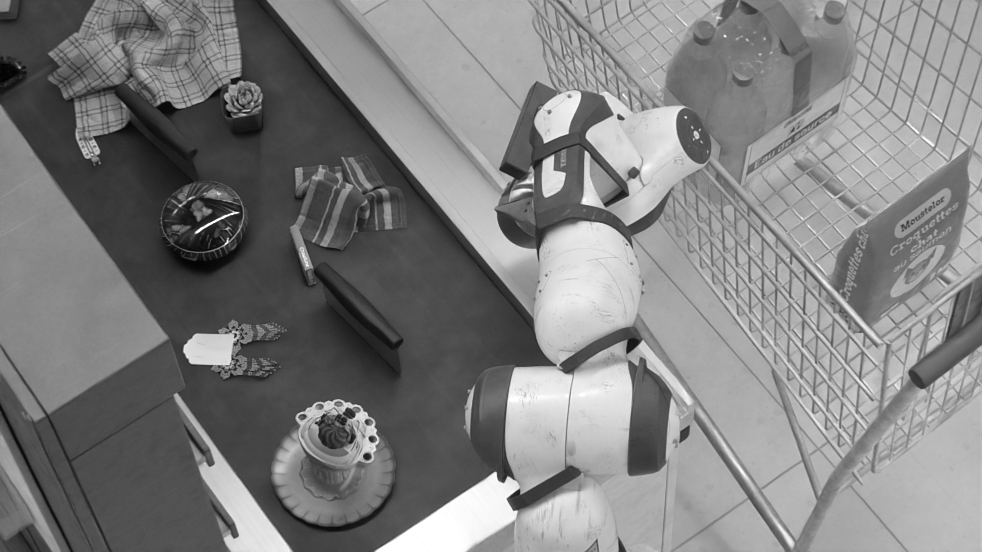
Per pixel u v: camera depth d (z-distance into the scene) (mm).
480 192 3175
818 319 3092
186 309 3105
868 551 3812
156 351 2170
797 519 3847
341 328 3081
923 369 2819
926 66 4285
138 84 3251
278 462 2977
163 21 3303
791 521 3845
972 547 3807
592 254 2473
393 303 3097
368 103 3255
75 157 3232
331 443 2836
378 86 3269
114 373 2155
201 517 2482
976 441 3902
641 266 4098
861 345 2986
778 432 3927
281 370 3054
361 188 3168
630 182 2692
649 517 3237
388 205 3170
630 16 4366
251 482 2975
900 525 3833
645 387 2397
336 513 2942
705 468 3900
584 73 3435
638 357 3041
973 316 3106
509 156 2806
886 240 3230
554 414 2387
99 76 3257
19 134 2291
